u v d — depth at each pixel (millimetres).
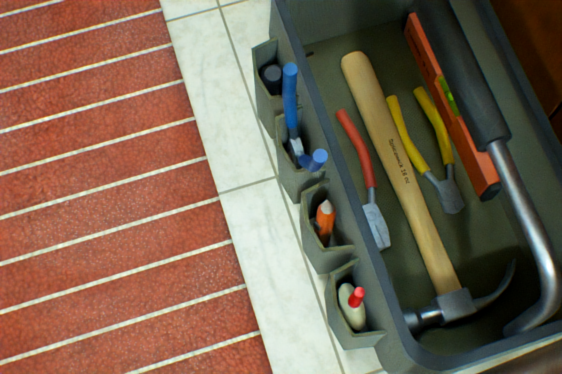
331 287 611
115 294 711
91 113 780
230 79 801
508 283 686
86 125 775
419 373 583
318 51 802
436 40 518
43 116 779
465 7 685
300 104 679
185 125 775
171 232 733
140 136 771
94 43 810
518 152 665
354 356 697
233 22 827
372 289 604
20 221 738
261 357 690
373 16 795
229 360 689
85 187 750
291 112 648
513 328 550
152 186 751
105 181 753
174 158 762
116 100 786
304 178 665
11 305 708
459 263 718
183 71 805
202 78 802
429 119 767
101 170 757
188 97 787
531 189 662
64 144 767
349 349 686
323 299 716
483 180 713
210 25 826
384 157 738
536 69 666
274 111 699
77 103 784
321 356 697
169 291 712
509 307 703
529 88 618
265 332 704
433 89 771
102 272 719
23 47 809
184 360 689
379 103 755
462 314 675
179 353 691
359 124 771
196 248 728
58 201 745
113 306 707
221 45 817
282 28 662
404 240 727
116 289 713
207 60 810
